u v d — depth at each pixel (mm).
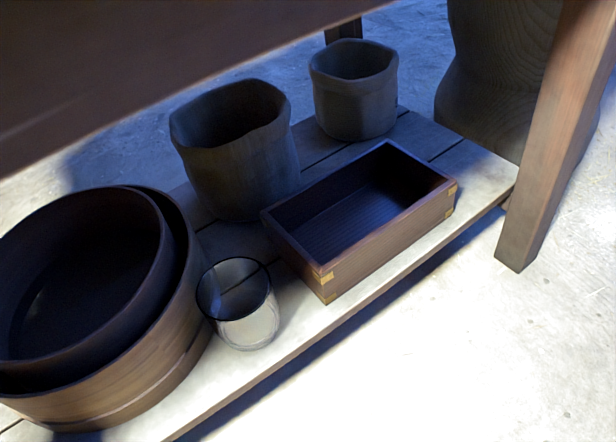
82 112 151
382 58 687
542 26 565
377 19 1475
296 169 598
